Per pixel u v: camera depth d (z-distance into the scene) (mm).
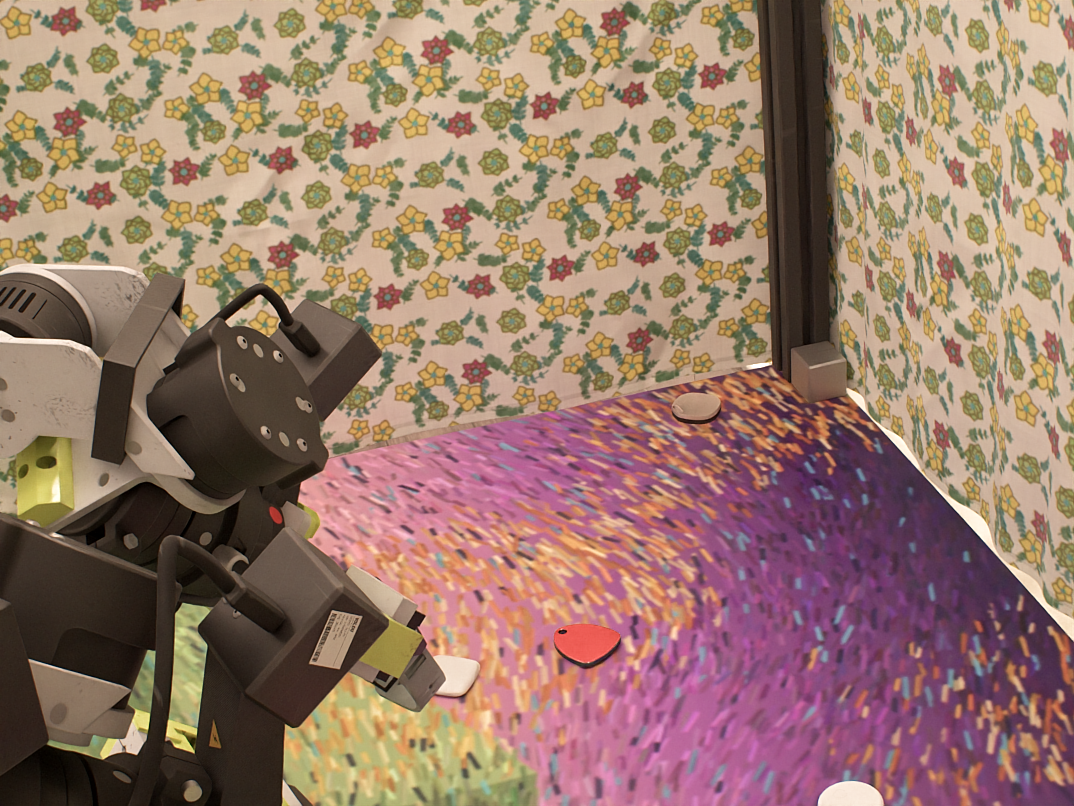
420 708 827
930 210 1204
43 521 672
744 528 1278
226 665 474
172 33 1232
